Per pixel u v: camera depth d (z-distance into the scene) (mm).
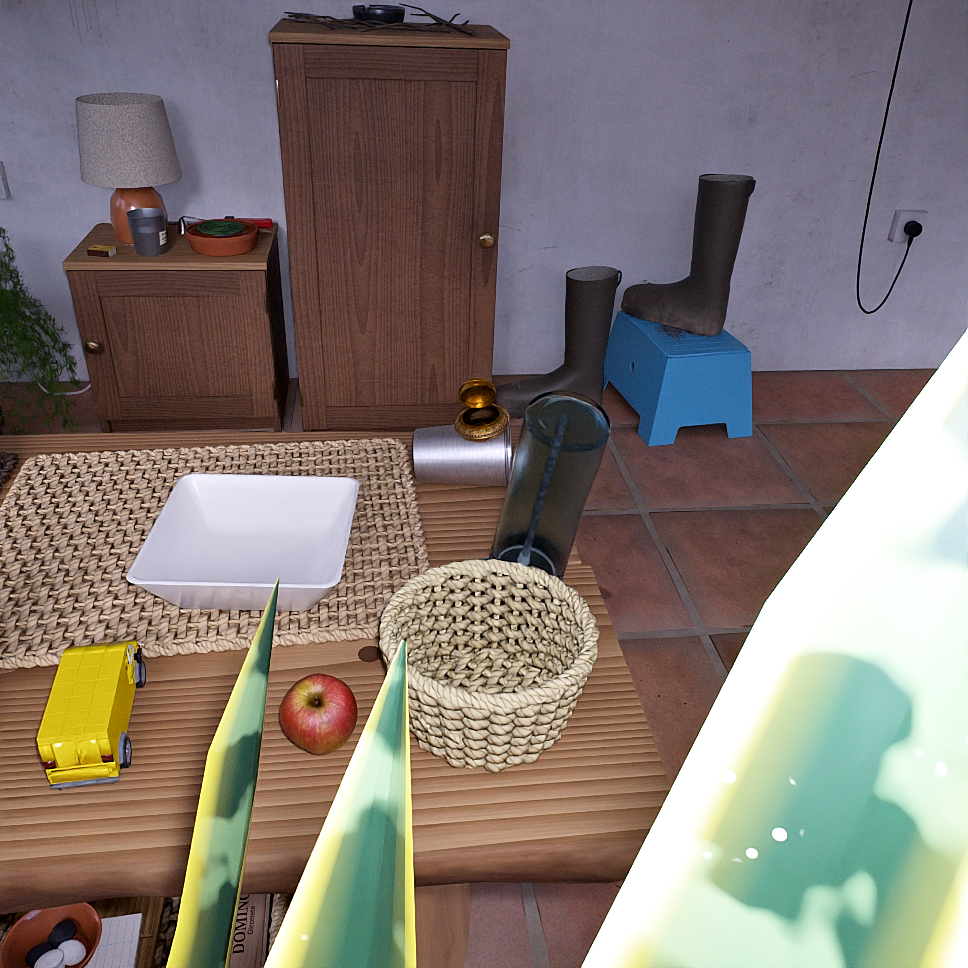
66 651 719
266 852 639
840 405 2554
